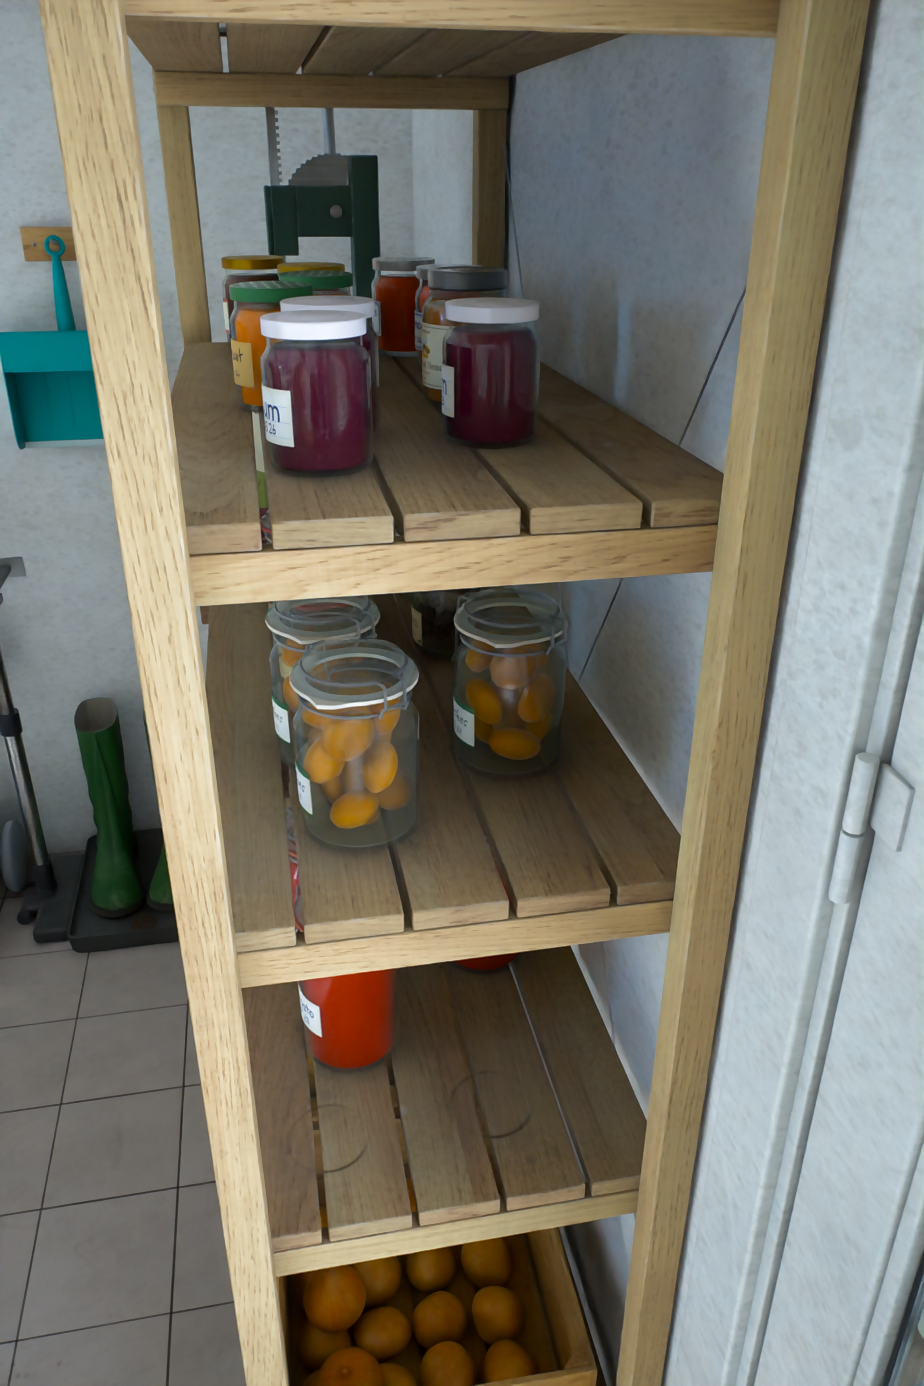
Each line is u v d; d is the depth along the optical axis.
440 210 1.688
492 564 0.648
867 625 0.549
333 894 0.777
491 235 1.268
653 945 0.970
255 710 1.043
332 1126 0.989
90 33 0.461
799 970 0.656
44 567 2.110
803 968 0.652
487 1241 1.326
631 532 0.656
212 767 0.649
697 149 0.738
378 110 1.864
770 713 0.700
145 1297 1.456
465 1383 1.175
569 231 1.039
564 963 1.194
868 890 0.599
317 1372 1.189
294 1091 1.026
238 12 0.497
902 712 0.552
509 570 0.652
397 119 1.876
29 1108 1.750
